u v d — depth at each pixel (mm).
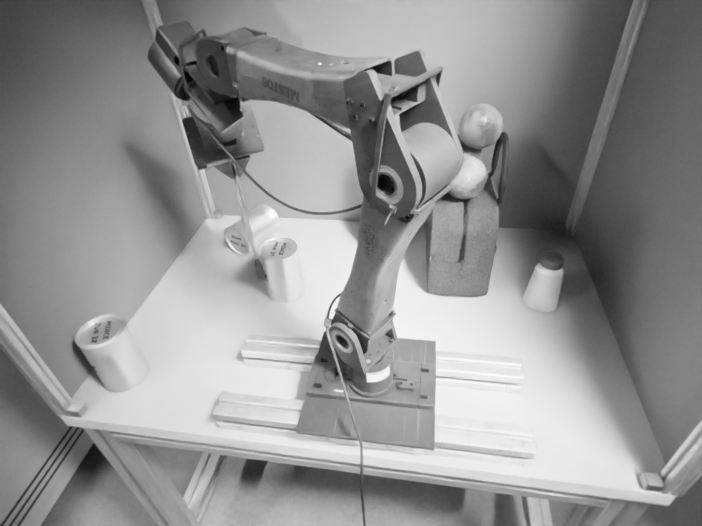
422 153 375
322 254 1006
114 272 817
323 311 862
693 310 556
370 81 343
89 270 755
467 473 616
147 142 889
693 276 560
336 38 849
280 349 740
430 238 808
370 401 639
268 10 837
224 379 748
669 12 658
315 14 829
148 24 870
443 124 401
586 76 820
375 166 382
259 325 842
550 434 640
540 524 1017
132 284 870
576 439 632
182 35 537
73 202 712
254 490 1325
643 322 677
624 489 577
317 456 655
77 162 715
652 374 642
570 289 872
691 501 893
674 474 541
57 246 686
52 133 664
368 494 1298
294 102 425
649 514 1042
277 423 638
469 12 787
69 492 1351
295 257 842
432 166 379
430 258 826
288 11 833
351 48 855
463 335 795
